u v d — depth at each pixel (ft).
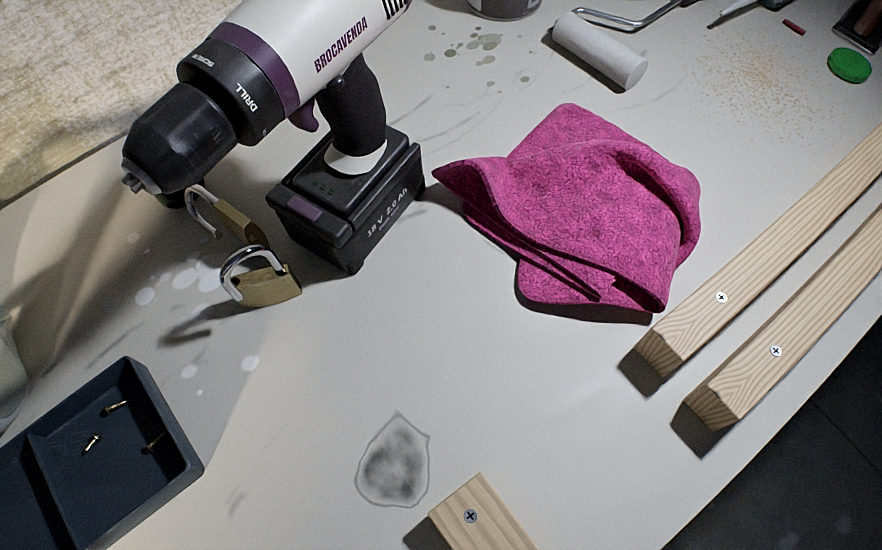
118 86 1.650
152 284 1.467
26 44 1.365
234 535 1.152
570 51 1.811
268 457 1.233
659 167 1.362
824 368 1.269
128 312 1.429
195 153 0.822
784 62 1.791
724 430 1.214
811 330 1.171
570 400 1.268
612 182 1.416
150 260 1.505
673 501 1.147
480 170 1.409
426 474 1.202
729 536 3.346
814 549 3.254
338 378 1.318
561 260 1.358
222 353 1.362
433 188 1.582
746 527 3.364
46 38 1.392
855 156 1.405
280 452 1.238
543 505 1.160
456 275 1.440
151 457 1.232
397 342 1.356
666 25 1.894
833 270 1.240
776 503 3.420
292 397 1.300
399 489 1.187
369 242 1.424
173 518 1.172
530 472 1.195
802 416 3.689
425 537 1.139
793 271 1.401
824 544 3.263
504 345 1.340
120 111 1.719
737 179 1.553
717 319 1.197
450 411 1.268
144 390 1.313
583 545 1.116
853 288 1.215
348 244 1.323
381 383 1.307
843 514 3.342
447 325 1.372
